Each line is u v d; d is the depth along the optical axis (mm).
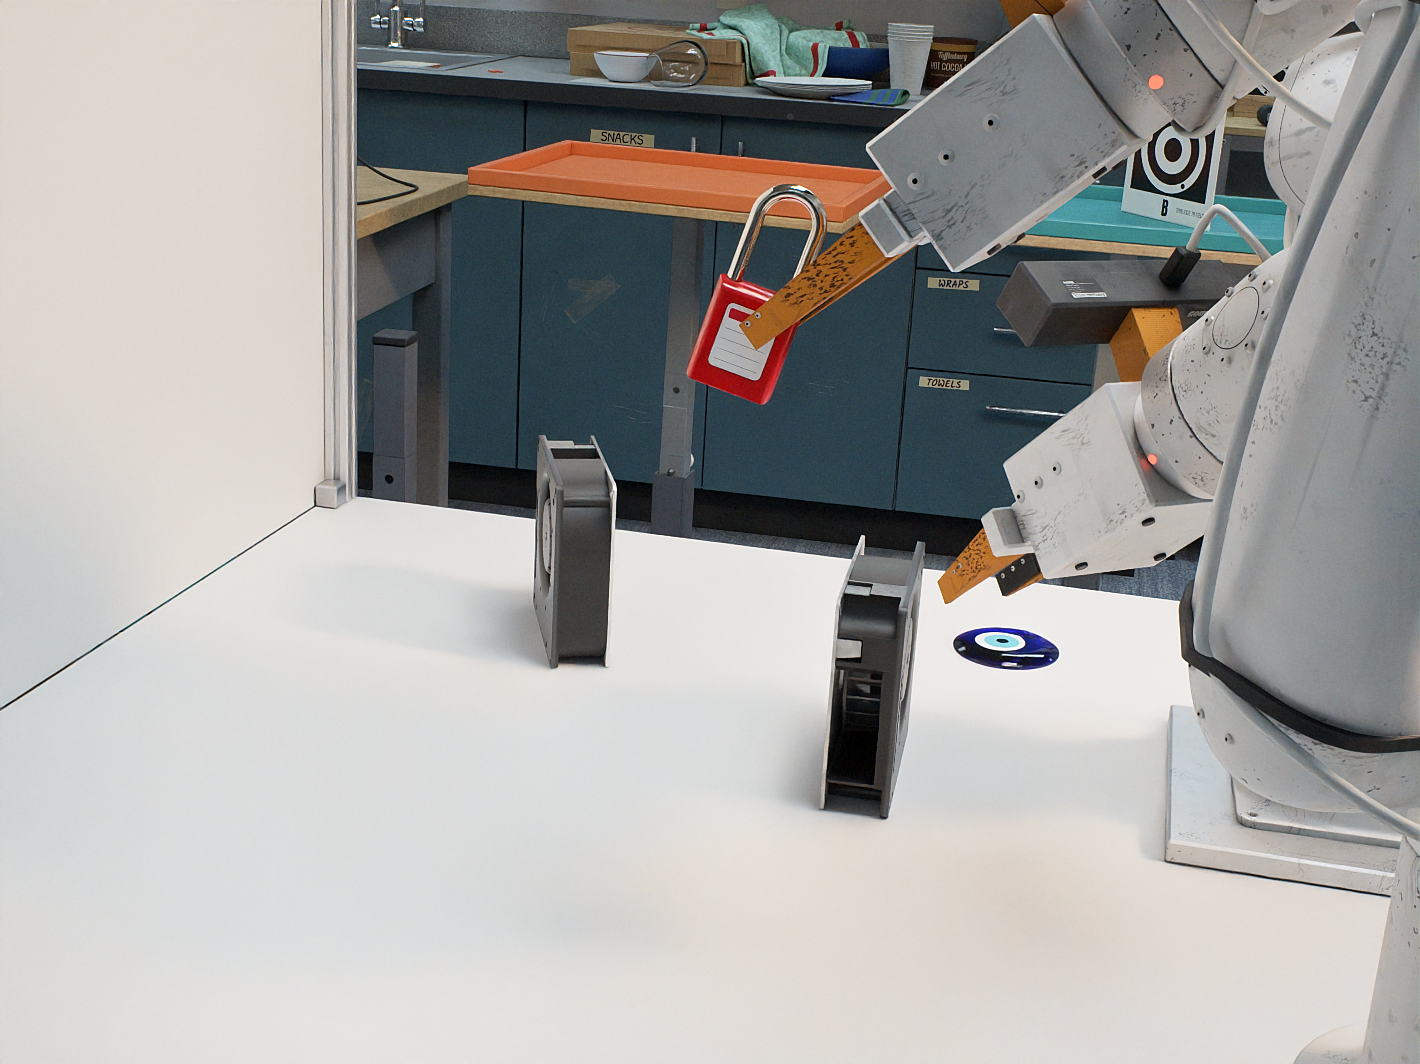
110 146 1135
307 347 1440
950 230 725
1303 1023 850
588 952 874
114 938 863
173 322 1235
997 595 1376
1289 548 497
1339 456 478
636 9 4255
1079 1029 835
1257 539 507
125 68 1140
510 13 4292
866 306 3763
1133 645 1294
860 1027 827
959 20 4124
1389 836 992
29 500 1096
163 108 1189
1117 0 685
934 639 1284
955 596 956
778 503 3981
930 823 1019
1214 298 870
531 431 3980
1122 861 990
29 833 953
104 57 1116
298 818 985
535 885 931
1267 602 507
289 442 1429
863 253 743
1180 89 690
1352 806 534
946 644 1276
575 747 1087
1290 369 490
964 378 3766
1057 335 838
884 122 3606
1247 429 491
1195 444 790
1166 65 684
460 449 4023
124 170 1153
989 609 1347
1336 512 483
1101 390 835
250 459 1369
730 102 3652
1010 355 3735
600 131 3766
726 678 1198
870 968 874
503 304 3911
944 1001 851
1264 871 979
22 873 915
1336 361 474
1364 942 922
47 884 906
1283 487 496
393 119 3844
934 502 3852
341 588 1315
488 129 3811
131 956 849
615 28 3979
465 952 868
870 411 3823
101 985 826
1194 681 549
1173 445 799
